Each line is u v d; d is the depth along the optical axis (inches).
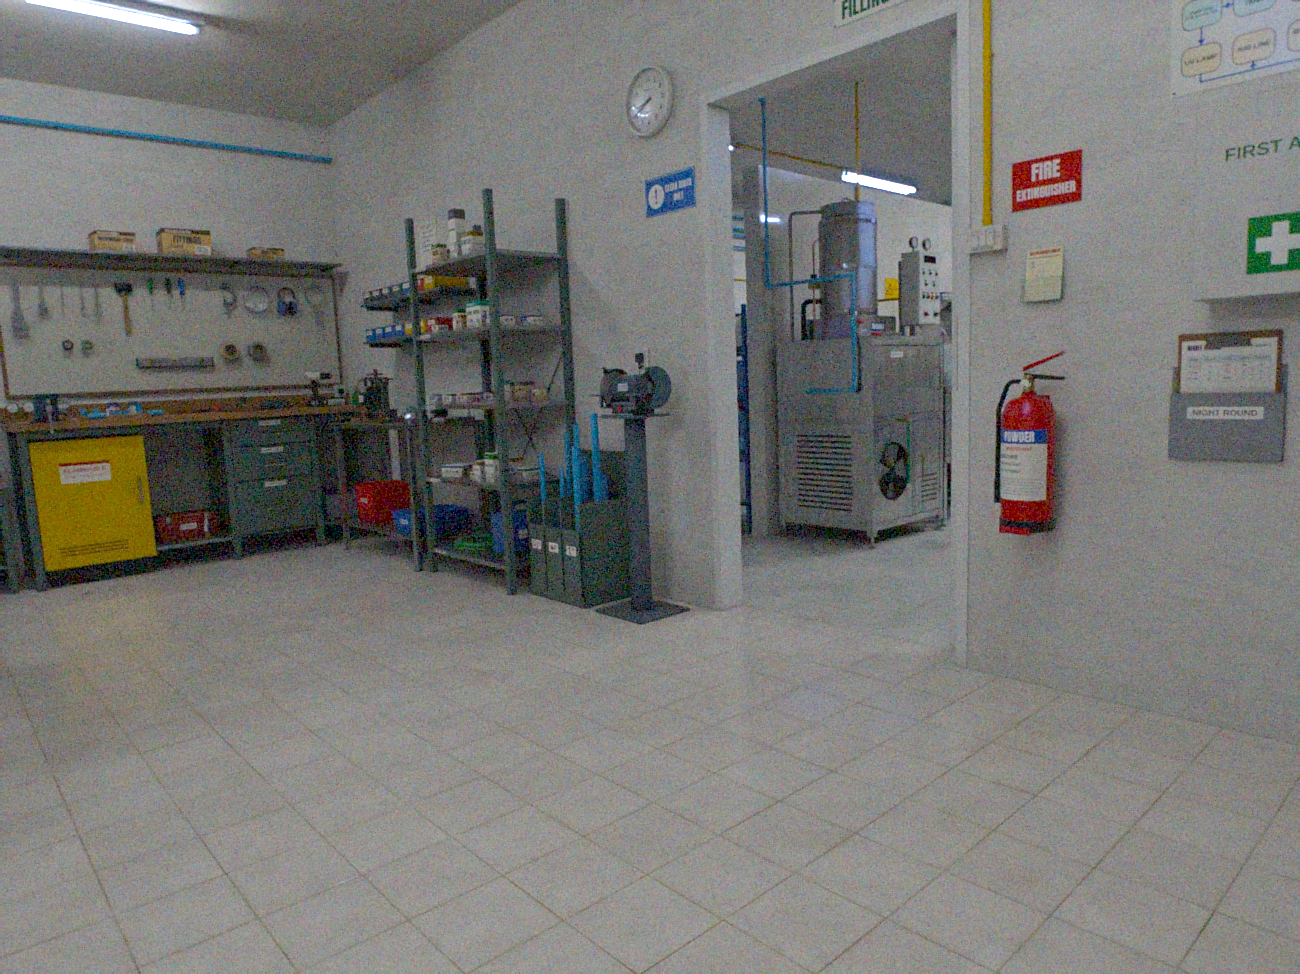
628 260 147.67
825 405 189.34
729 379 137.61
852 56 112.41
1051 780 78.09
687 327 138.94
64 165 193.16
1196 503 86.91
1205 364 84.49
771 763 84.41
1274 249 74.53
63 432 176.44
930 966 54.23
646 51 138.38
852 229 187.07
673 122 135.79
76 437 189.10
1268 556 82.64
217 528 204.64
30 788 84.45
